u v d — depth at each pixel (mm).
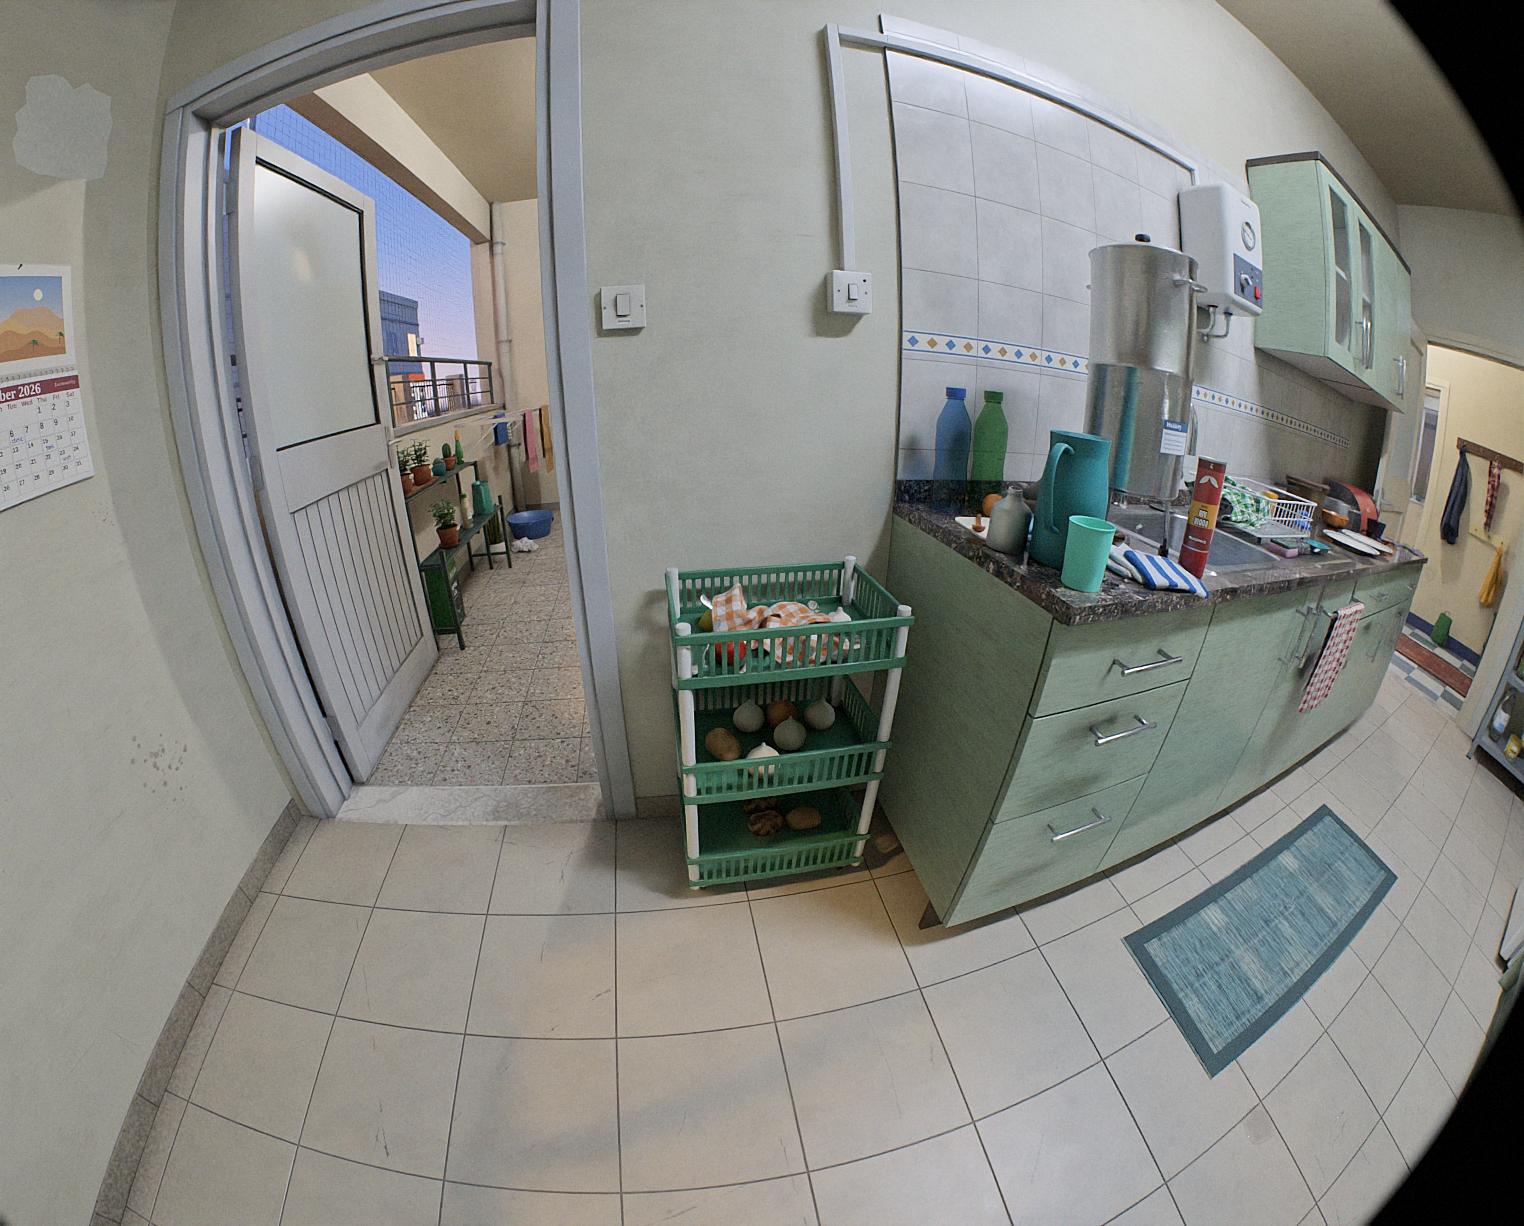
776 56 738
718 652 955
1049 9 627
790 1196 543
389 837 1354
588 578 1155
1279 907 729
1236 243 720
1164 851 1059
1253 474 1203
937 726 1013
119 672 758
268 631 1194
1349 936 516
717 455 1086
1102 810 850
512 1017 892
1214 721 810
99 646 704
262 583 1165
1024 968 887
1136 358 673
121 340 701
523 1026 875
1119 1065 599
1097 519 658
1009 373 1042
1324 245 598
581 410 1012
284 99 716
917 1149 584
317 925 1035
